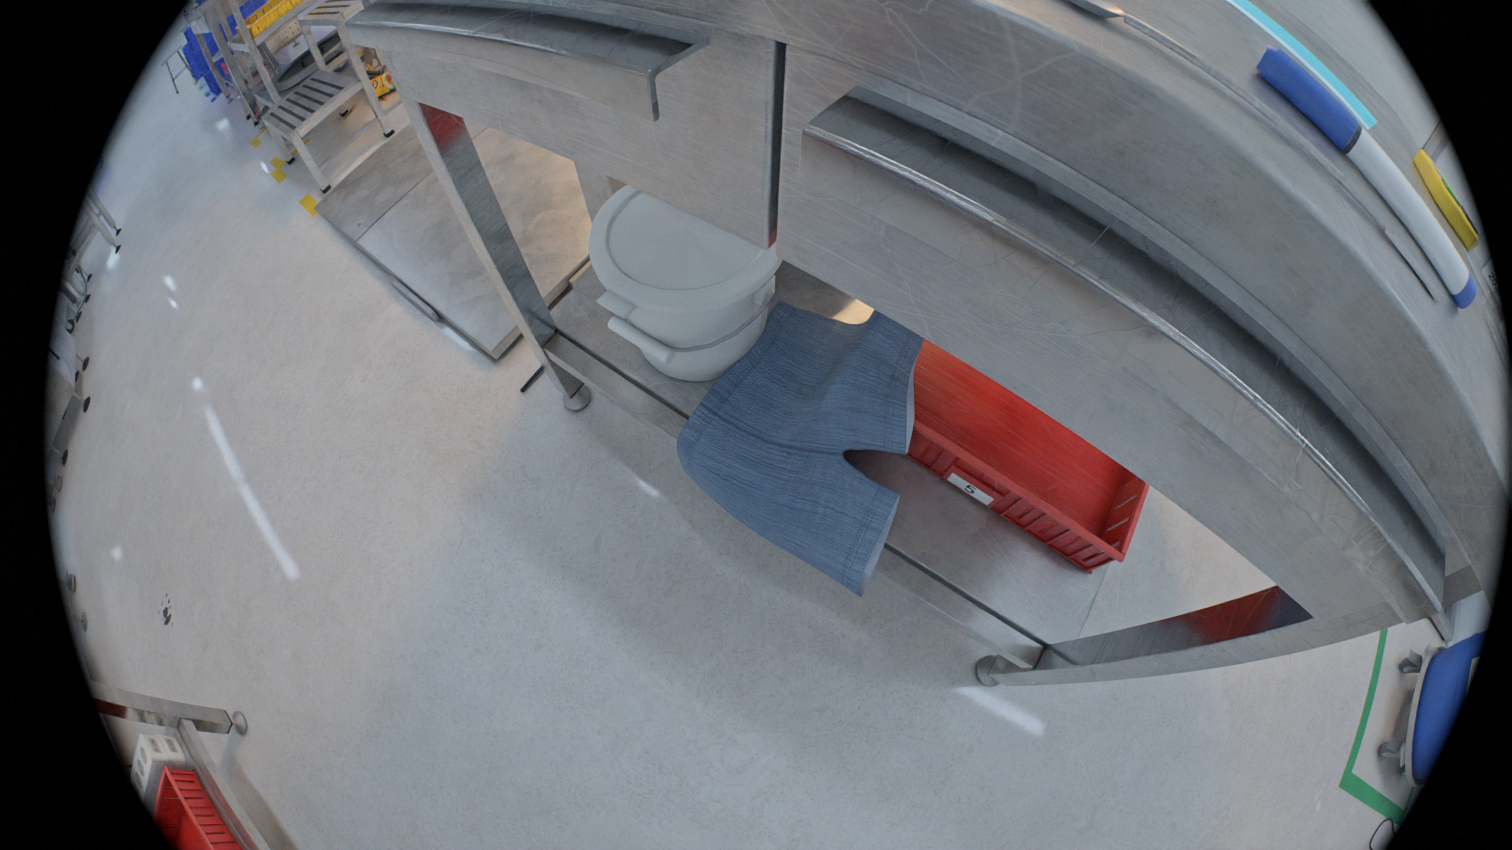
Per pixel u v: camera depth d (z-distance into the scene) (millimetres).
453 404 939
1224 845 623
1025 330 217
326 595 779
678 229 601
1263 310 134
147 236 1238
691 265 580
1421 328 81
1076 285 145
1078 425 239
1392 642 753
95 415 877
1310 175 100
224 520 810
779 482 679
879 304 261
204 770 437
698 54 193
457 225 1066
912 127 160
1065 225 146
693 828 684
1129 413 212
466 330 955
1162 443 210
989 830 684
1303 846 576
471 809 664
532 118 291
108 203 1524
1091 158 134
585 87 193
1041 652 613
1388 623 166
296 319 1017
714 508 883
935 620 822
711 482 711
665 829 681
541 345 754
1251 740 710
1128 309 138
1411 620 112
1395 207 104
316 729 676
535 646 782
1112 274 140
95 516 743
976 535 672
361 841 602
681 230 600
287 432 901
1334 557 171
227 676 678
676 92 218
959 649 804
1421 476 104
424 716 718
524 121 299
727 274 576
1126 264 142
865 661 795
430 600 797
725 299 562
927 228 164
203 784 423
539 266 1016
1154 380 150
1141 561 862
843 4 137
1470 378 78
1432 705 497
